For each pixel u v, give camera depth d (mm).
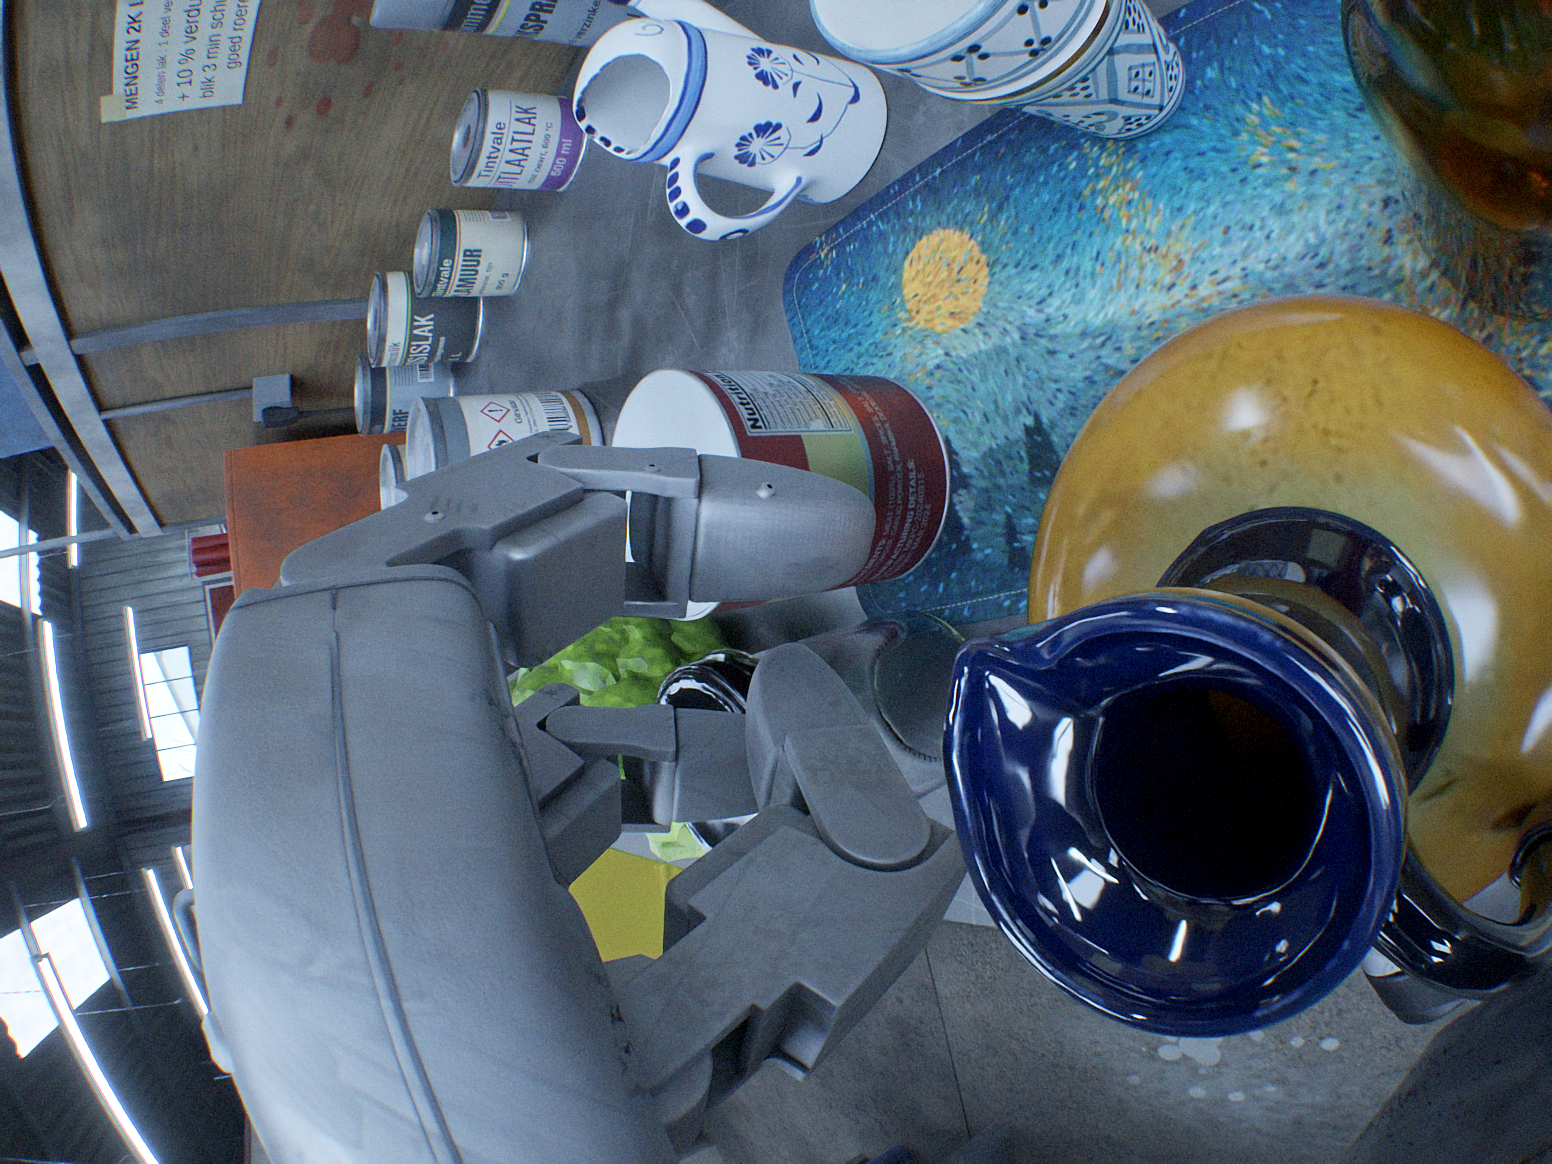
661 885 1714
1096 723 76
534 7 348
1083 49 140
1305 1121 873
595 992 55
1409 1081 161
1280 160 167
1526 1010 128
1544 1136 60
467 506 97
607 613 115
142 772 6674
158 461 1009
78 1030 1753
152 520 1212
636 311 477
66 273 466
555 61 548
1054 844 78
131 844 6317
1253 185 177
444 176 666
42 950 3403
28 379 564
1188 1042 1111
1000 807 78
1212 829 79
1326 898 52
